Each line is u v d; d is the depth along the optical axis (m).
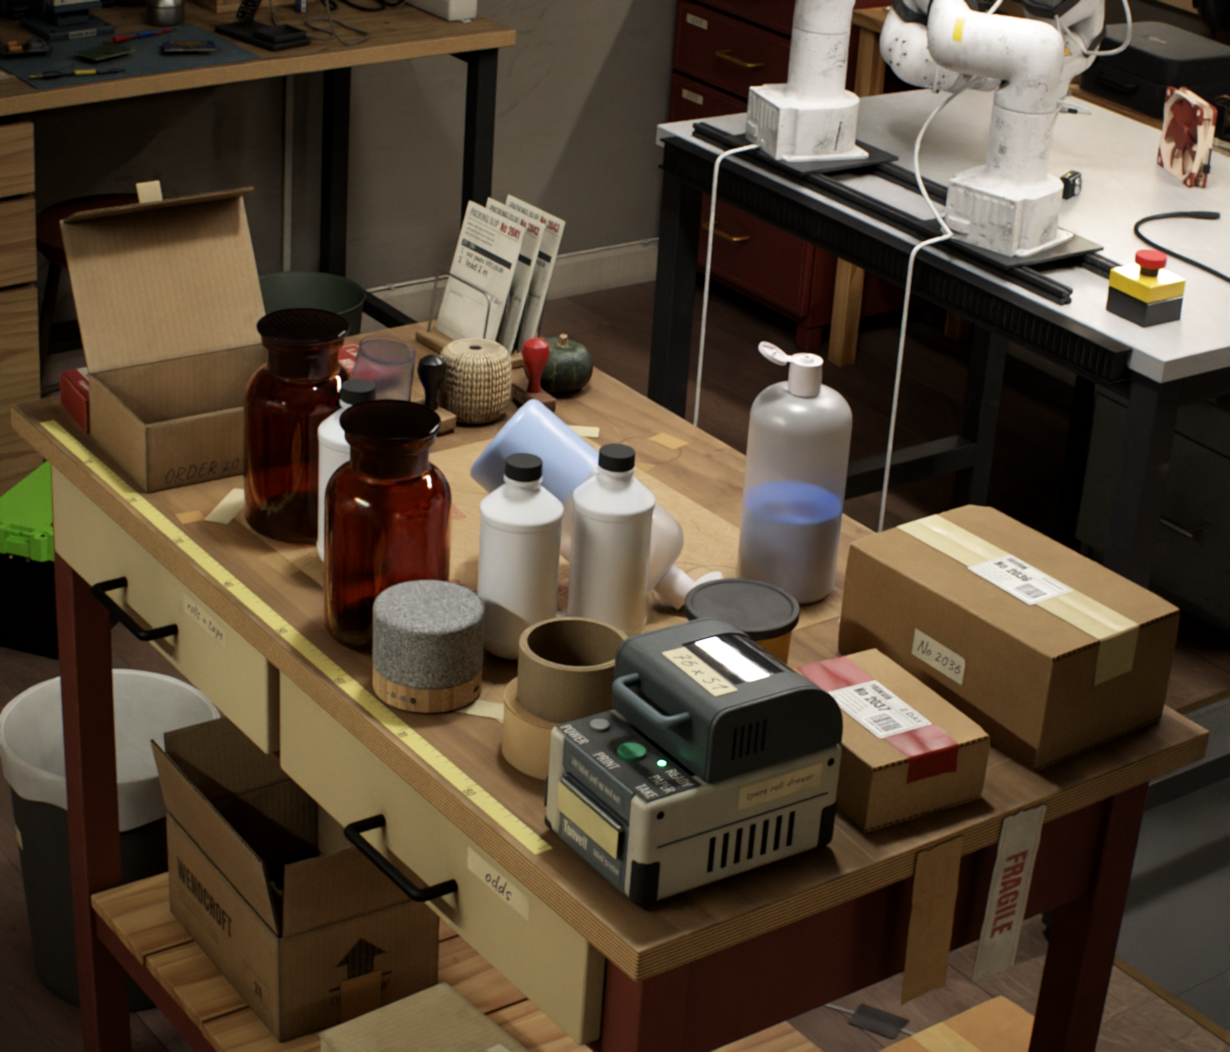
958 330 5.226
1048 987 2.161
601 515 2.033
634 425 2.538
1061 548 2.096
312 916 2.436
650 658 1.783
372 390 2.129
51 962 2.960
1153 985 3.162
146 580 2.313
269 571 2.190
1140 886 3.378
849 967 1.928
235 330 2.478
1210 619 4.105
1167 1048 3.040
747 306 5.342
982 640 1.975
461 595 2.003
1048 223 3.084
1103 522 4.224
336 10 4.276
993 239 3.066
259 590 2.156
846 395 4.922
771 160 3.365
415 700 1.975
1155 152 3.637
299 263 4.890
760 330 5.216
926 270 3.111
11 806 3.370
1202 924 3.299
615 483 2.041
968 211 3.076
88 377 2.468
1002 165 3.068
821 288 5.051
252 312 2.489
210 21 4.166
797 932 1.870
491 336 2.641
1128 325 2.943
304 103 4.748
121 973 2.773
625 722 1.815
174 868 2.635
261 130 4.714
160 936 2.636
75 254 2.395
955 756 1.882
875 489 4.075
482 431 2.499
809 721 1.771
